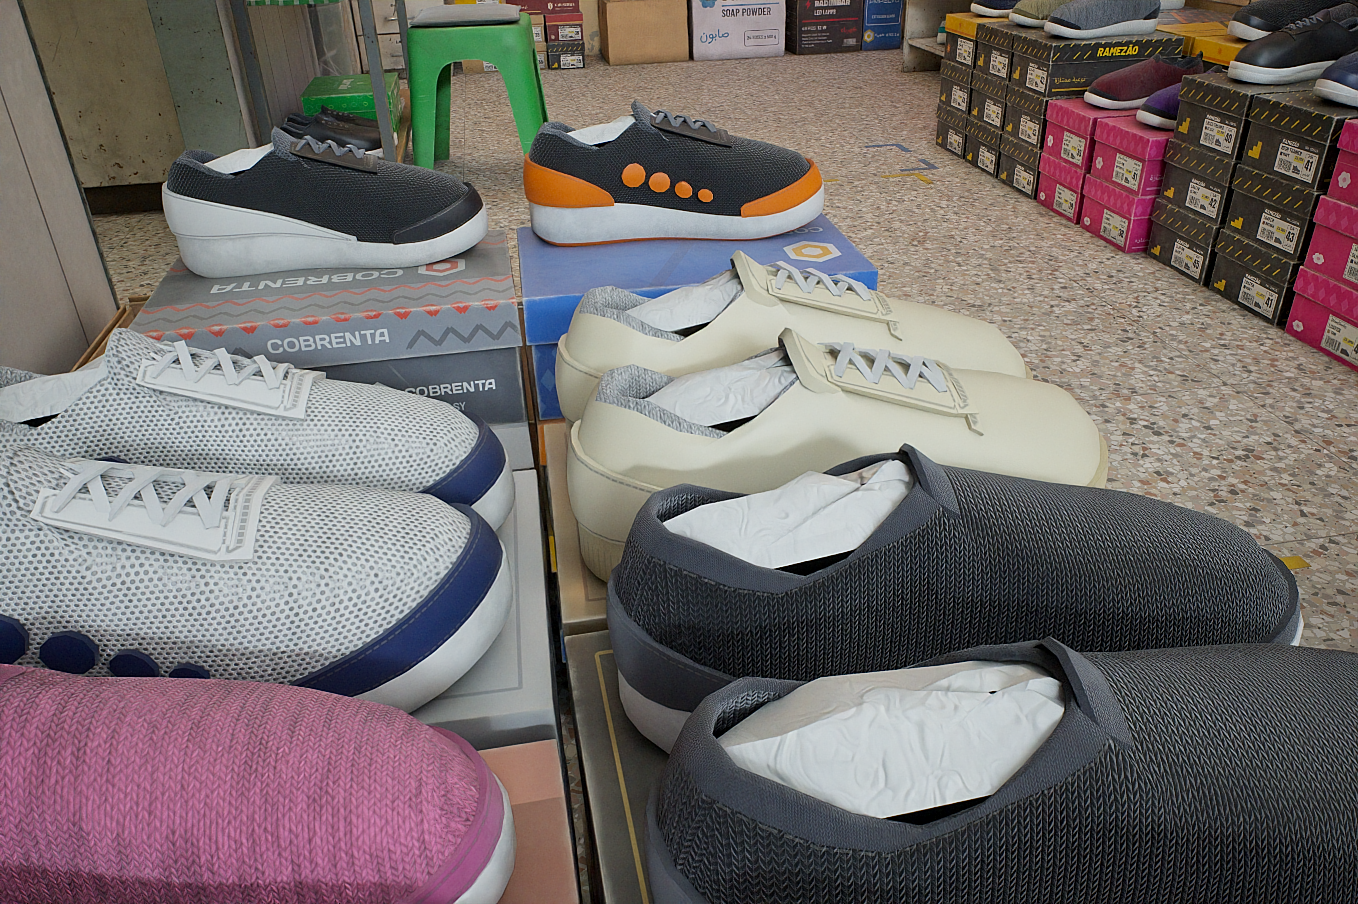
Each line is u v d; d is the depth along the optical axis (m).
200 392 0.447
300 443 0.450
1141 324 1.825
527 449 0.853
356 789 0.290
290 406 0.454
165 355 0.454
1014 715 0.256
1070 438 0.466
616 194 0.881
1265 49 1.832
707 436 0.430
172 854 0.274
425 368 0.808
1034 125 2.456
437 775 0.303
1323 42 1.854
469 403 0.830
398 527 0.392
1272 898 0.259
